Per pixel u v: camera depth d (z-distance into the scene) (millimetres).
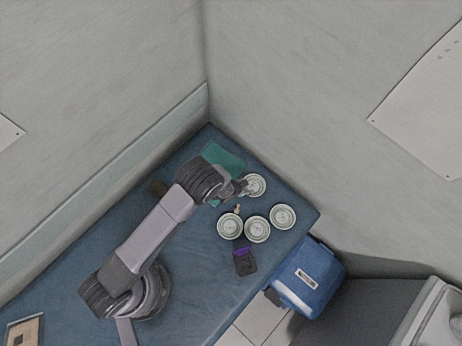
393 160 651
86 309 953
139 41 669
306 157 924
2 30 443
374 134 637
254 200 1098
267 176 1134
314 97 692
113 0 543
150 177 1130
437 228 704
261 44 690
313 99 700
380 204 815
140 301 764
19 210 734
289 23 582
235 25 707
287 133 900
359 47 507
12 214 724
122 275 591
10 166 619
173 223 570
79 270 997
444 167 552
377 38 469
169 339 926
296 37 596
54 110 613
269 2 578
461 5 375
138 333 930
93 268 1000
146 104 859
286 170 1102
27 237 821
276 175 1208
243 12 653
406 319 768
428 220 708
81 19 519
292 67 671
